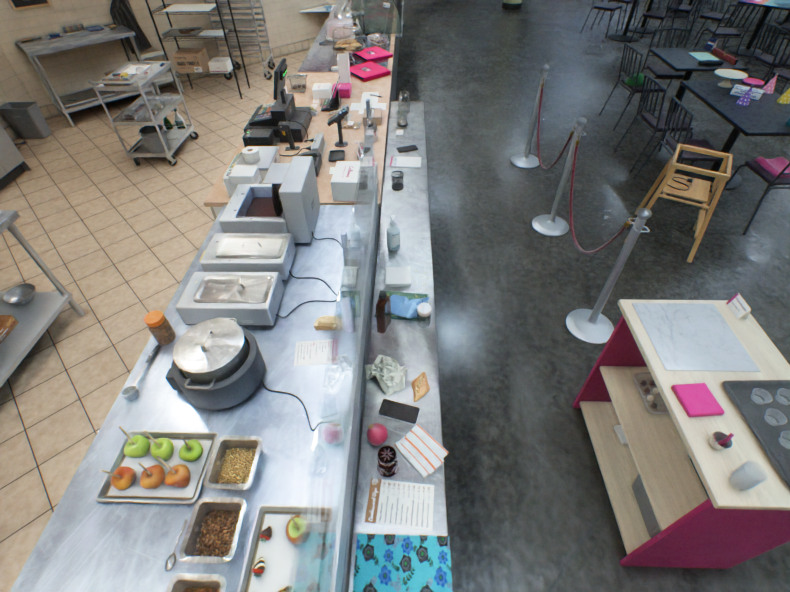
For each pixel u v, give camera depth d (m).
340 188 2.520
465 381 2.701
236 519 1.291
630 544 1.971
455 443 2.412
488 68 6.883
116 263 3.571
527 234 3.769
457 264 3.498
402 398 1.662
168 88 6.457
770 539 1.640
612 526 2.098
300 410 1.577
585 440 2.413
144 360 1.749
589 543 2.047
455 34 8.311
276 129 3.072
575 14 9.283
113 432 1.525
